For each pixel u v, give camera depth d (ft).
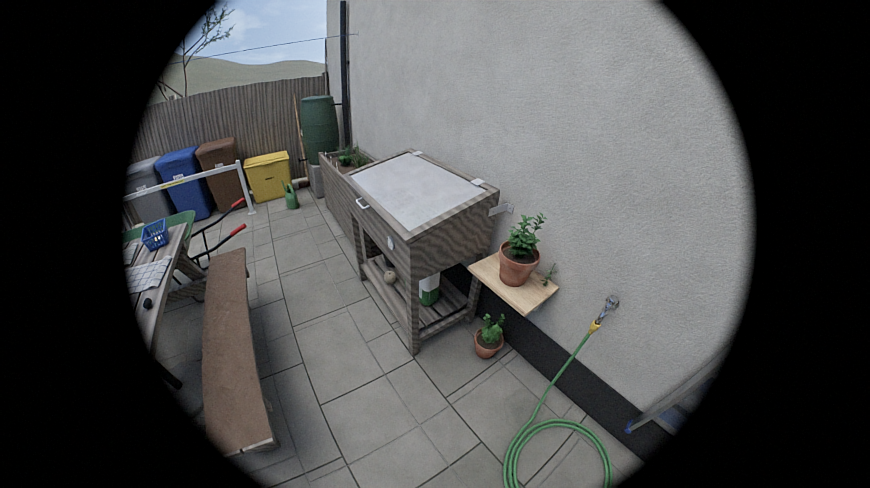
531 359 4.455
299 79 9.450
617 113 2.272
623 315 2.793
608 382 3.127
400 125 6.077
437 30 4.020
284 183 9.866
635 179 2.331
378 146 7.489
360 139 8.610
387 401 3.795
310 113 8.390
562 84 2.671
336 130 9.371
